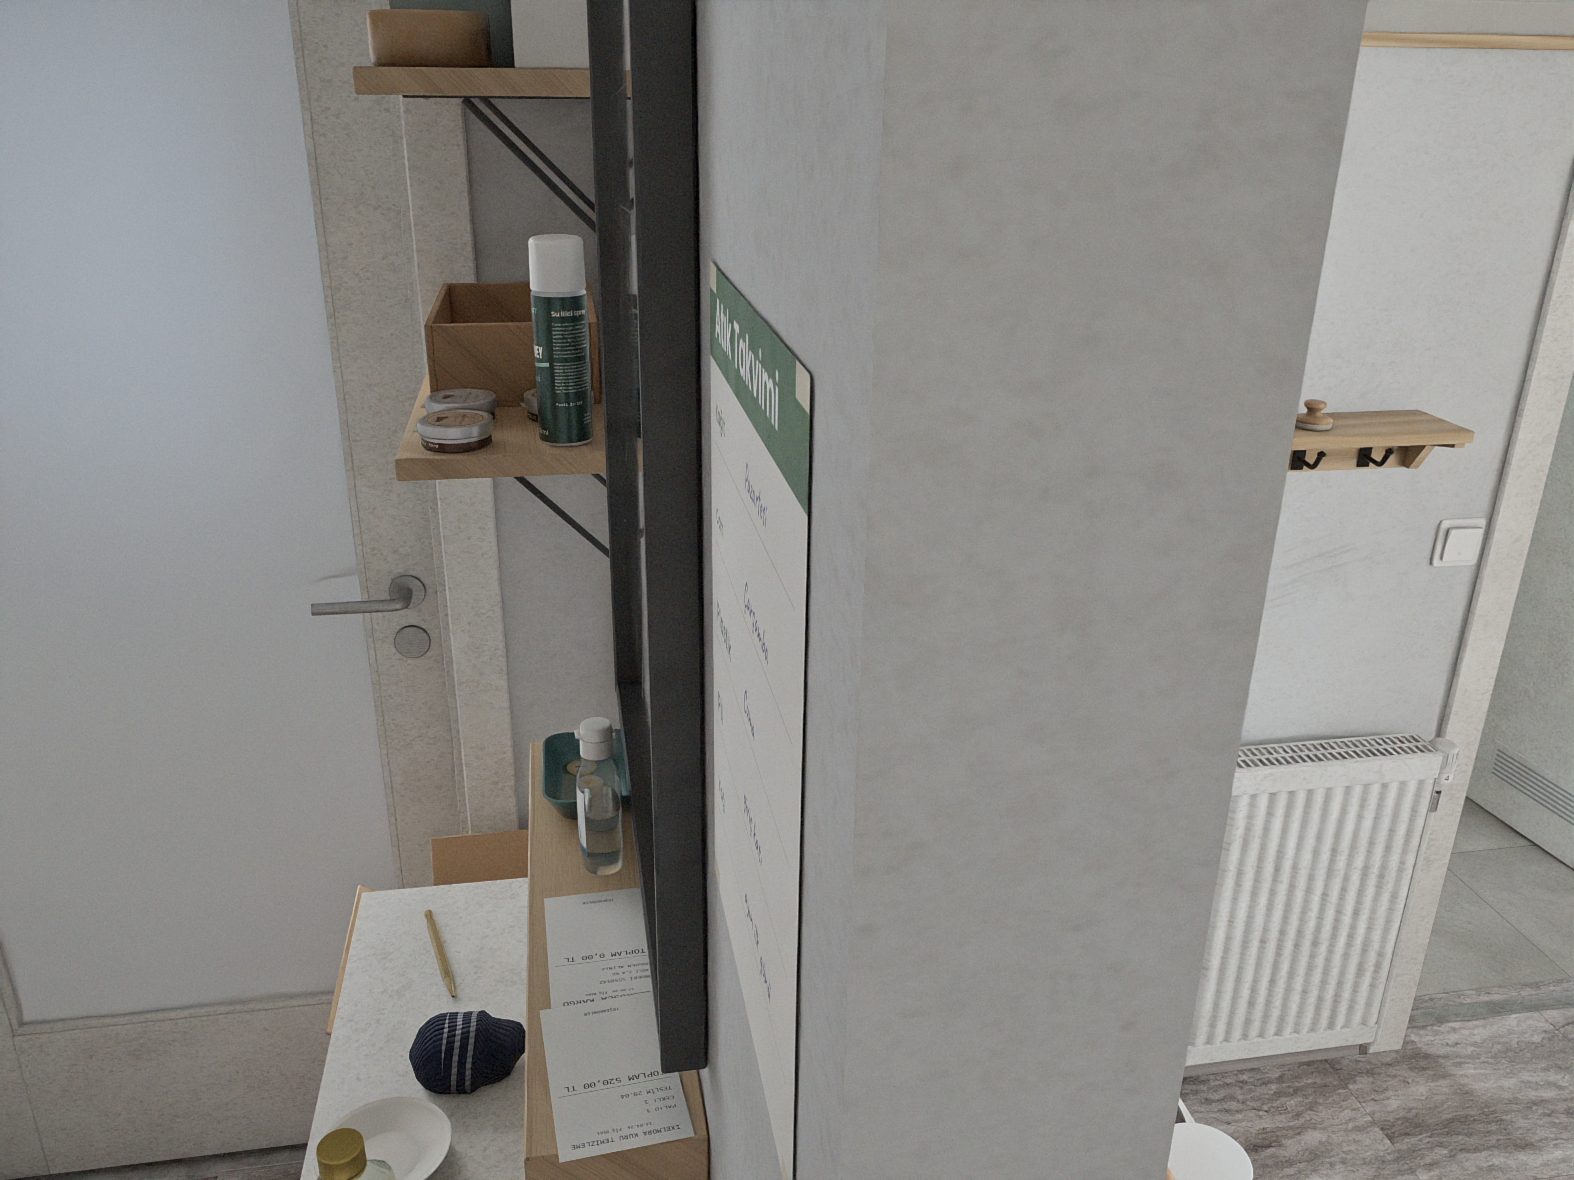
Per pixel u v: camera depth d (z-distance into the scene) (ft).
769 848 1.445
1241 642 1.010
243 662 6.084
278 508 5.835
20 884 6.317
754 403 1.378
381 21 3.505
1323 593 6.640
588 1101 2.545
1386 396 6.264
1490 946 8.959
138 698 6.061
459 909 4.292
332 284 5.457
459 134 5.037
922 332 0.868
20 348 5.387
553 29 3.528
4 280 5.278
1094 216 0.858
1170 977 1.133
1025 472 0.921
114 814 6.264
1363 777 6.713
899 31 0.792
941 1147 1.163
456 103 4.993
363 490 5.816
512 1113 3.460
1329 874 6.947
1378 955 7.254
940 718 0.988
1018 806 1.033
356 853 6.581
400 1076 3.581
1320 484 6.388
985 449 0.909
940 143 0.822
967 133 0.823
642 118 1.752
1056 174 0.843
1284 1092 7.649
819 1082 1.234
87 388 5.495
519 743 6.151
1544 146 5.911
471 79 3.504
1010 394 0.896
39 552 5.722
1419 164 5.837
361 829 6.533
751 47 1.296
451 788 6.472
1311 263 0.898
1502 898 9.485
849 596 0.983
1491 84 5.752
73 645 5.909
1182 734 1.034
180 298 5.423
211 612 5.964
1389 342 6.154
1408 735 6.937
